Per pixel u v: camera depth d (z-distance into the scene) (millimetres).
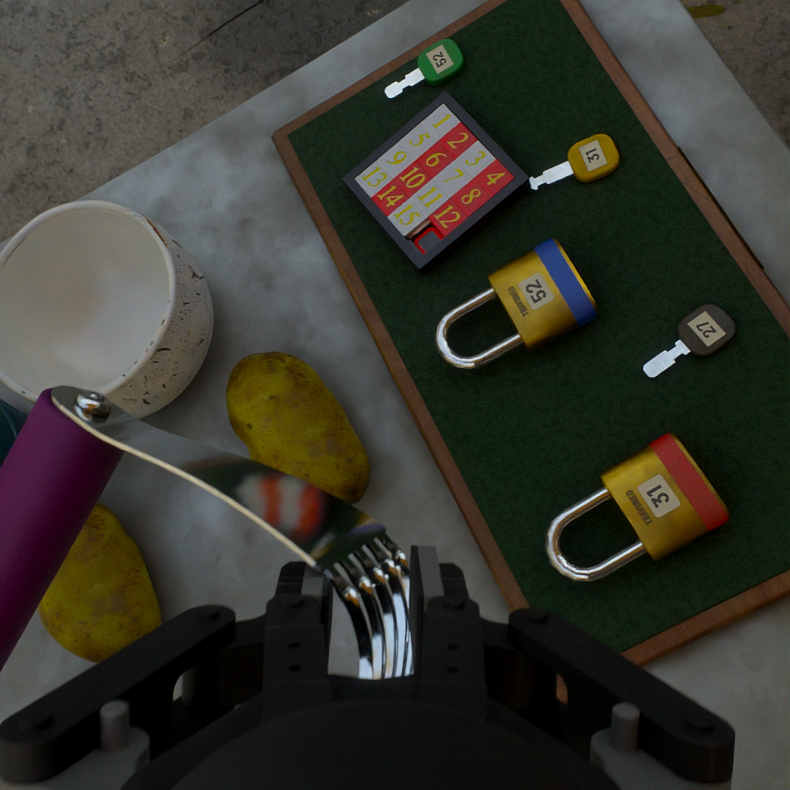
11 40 1441
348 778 115
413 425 544
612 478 478
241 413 522
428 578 240
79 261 586
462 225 540
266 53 1328
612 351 513
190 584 552
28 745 166
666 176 532
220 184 619
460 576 252
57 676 558
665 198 529
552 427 511
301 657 185
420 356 540
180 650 198
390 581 270
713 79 554
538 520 500
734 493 480
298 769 118
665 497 469
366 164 569
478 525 508
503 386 523
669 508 467
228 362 584
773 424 484
